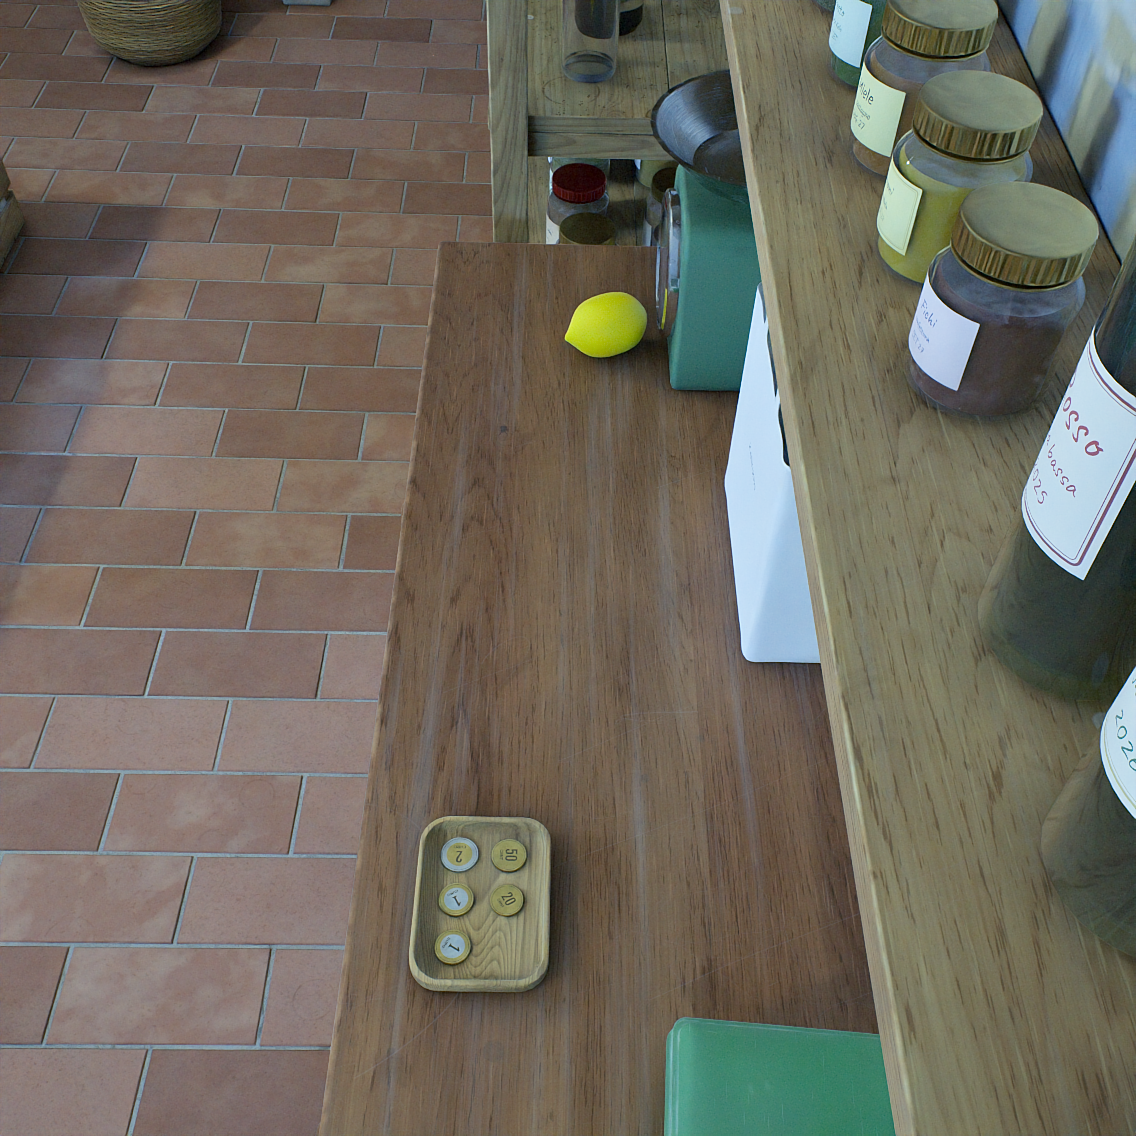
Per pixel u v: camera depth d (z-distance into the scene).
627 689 0.955
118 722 1.987
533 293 1.280
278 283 2.754
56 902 1.786
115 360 2.572
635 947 0.819
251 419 2.462
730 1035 0.701
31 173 3.009
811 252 0.706
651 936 0.824
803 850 0.869
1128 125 0.705
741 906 0.840
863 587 0.542
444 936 0.813
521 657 0.972
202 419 2.459
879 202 0.741
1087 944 0.437
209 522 2.278
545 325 1.246
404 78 3.363
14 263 2.774
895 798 0.473
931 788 0.476
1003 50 0.868
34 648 2.080
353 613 2.147
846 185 0.752
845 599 0.537
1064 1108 0.400
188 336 2.625
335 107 3.254
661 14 1.511
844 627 0.527
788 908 0.840
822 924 0.833
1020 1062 0.409
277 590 2.176
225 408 2.485
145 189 2.980
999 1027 0.416
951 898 0.446
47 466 2.361
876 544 0.559
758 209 0.738
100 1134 1.584
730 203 1.103
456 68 3.412
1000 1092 0.403
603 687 0.956
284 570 2.209
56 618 2.123
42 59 3.368
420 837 0.867
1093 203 0.748
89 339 2.609
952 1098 0.401
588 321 1.172
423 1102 0.751
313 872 1.825
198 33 3.306
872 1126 0.670
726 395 1.184
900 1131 0.407
